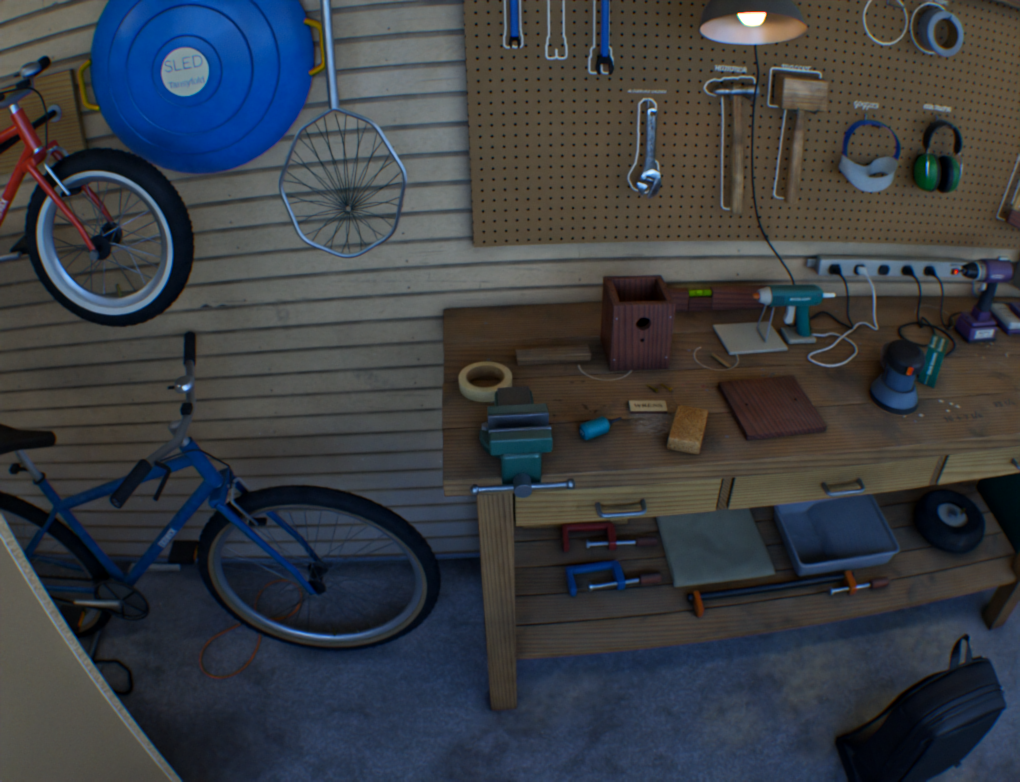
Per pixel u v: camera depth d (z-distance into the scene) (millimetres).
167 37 1351
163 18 1327
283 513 2262
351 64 1510
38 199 1318
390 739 1871
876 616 2108
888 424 1462
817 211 1733
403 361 1963
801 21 1189
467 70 1511
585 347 1682
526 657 1829
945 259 1829
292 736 1866
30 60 1400
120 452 2092
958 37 1390
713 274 1861
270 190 1667
